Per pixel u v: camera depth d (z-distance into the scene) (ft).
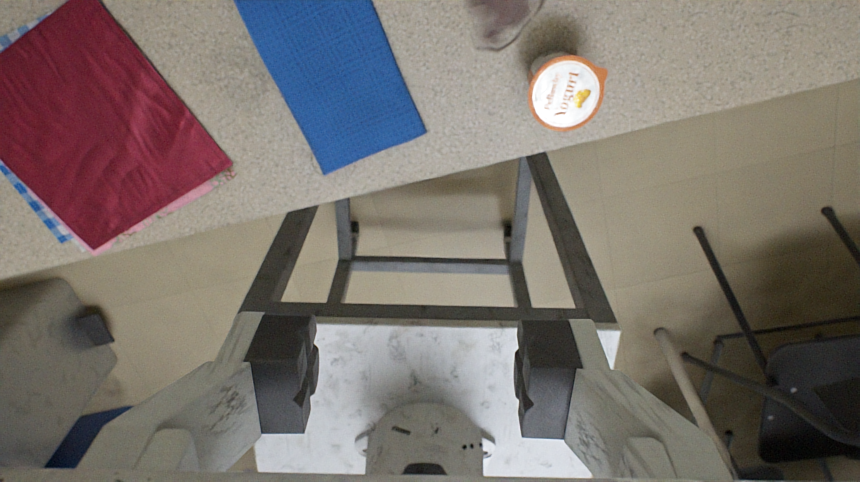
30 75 1.975
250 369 0.354
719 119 5.154
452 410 2.585
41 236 2.276
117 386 6.548
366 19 1.891
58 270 5.845
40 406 5.258
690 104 2.045
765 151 5.294
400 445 2.453
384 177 2.167
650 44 1.950
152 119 2.047
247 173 2.158
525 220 4.848
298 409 0.372
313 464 2.760
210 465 0.345
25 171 2.135
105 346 6.207
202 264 5.819
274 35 1.907
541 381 0.362
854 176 5.410
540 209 5.554
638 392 0.337
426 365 2.486
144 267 5.833
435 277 5.900
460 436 2.529
